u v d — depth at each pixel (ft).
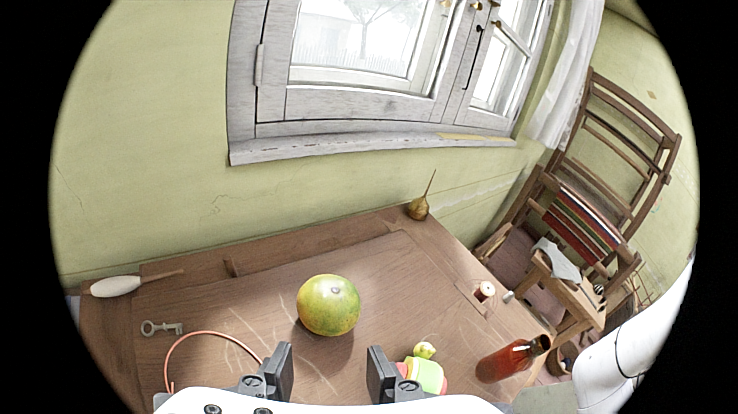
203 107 0.692
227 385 0.476
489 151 2.369
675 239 1.605
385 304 0.971
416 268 1.190
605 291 2.232
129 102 0.439
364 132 1.366
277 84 0.914
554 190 3.172
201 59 0.569
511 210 4.002
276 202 1.217
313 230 1.329
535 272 2.848
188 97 0.625
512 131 2.682
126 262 0.715
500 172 3.030
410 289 1.068
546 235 5.589
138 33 0.305
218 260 0.965
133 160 0.569
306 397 0.548
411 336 0.854
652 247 2.439
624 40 2.000
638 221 2.293
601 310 1.840
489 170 2.707
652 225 2.495
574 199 2.850
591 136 4.092
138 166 0.601
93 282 0.445
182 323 0.587
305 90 1.016
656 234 2.337
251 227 1.210
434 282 1.131
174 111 0.614
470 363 0.759
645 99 2.147
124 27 0.233
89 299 0.352
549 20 1.628
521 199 3.781
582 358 0.691
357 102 1.228
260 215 1.201
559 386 0.927
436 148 1.751
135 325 0.437
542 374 2.462
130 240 0.699
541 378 2.389
